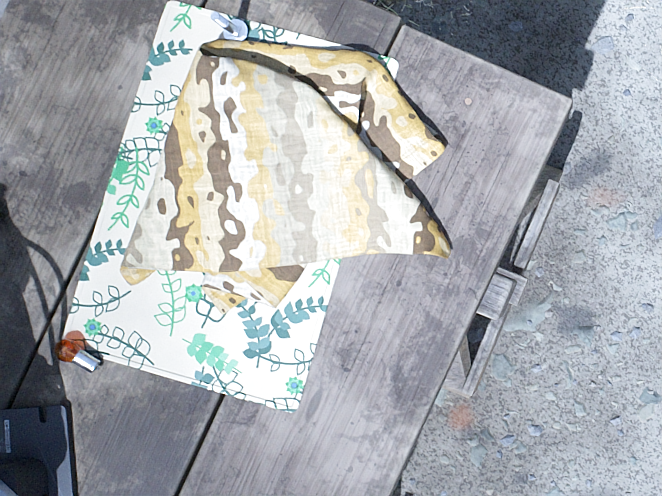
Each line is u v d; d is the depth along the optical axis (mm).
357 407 992
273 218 978
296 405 988
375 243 999
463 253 1006
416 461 1783
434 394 995
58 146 1006
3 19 1015
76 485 979
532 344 1805
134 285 994
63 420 974
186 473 992
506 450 1789
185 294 995
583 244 1821
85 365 972
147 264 979
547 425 1794
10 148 1004
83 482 979
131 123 1007
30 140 1006
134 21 1018
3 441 971
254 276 986
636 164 1835
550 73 1845
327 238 989
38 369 987
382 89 1008
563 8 1856
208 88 961
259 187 971
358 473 986
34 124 1007
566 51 1849
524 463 1787
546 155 1017
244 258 978
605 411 1798
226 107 967
